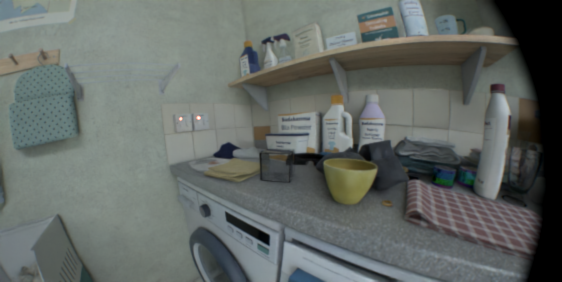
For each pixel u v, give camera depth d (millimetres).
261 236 365
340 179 235
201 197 576
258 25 833
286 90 843
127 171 642
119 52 511
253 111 1070
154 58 620
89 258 539
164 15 582
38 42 264
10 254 259
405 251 130
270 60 738
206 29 749
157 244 776
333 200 277
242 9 871
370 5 370
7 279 220
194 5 661
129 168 646
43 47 287
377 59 396
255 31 865
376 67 465
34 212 371
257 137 1101
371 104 461
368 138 496
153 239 759
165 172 765
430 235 126
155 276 778
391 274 155
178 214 841
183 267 899
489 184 118
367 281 183
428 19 228
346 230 194
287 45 746
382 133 460
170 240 825
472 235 82
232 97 958
